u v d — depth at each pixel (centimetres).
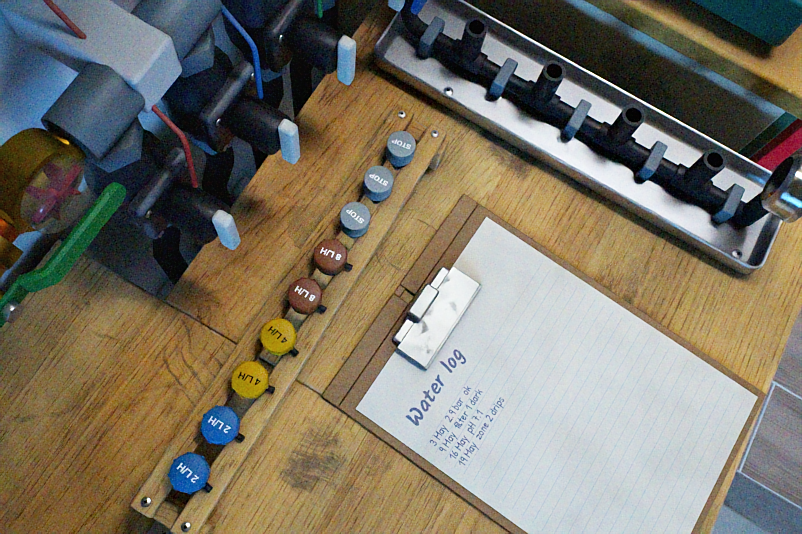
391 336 65.7
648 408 66.2
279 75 69.1
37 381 61.9
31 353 62.5
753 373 68.6
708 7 72.9
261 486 61.3
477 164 71.9
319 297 59.4
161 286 100.8
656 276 70.4
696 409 66.6
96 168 52.1
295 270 61.7
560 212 71.3
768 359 69.2
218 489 56.2
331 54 60.3
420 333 65.2
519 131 72.9
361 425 63.5
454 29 75.6
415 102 73.2
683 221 71.9
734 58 73.8
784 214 64.3
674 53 77.7
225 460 56.8
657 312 69.4
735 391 67.5
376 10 75.8
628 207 71.1
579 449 64.5
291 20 59.6
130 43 47.4
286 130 56.4
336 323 65.9
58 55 49.5
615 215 71.9
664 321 69.2
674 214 72.0
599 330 67.8
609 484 63.9
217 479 56.4
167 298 65.0
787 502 148.5
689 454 65.4
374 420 63.3
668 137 74.5
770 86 74.1
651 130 74.5
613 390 66.3
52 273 44.0
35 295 63.9
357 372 64.4
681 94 82.2
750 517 146.7
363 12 100.2
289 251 67.4
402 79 72.7
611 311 68.5
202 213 54.9
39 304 63.7
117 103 46.9
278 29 58.9
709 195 70.9
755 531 146.0
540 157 71.6
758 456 150.4
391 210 64.2
